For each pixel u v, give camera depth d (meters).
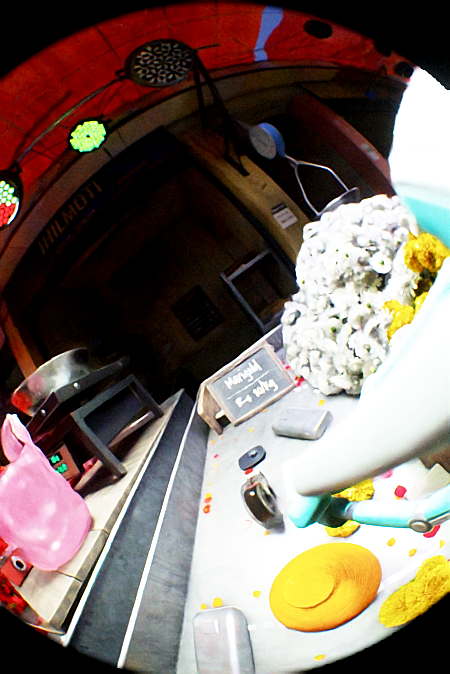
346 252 0.308
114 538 0.217
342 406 0.342
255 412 0.540
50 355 1.597
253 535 0.218
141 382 2.798
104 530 0.220
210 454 0.508
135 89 0.592
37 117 0.341
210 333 3.149
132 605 0.114
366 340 0.287
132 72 0.250
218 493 0.352
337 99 0.827
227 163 1.083
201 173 1.279
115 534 0.221
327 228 0.432
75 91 0.339
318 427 0.309
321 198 1.978
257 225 1.267
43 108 0.309
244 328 3.112
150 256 3.046
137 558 0.210
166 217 2.696
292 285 1.609
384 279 0.311
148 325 3.186
